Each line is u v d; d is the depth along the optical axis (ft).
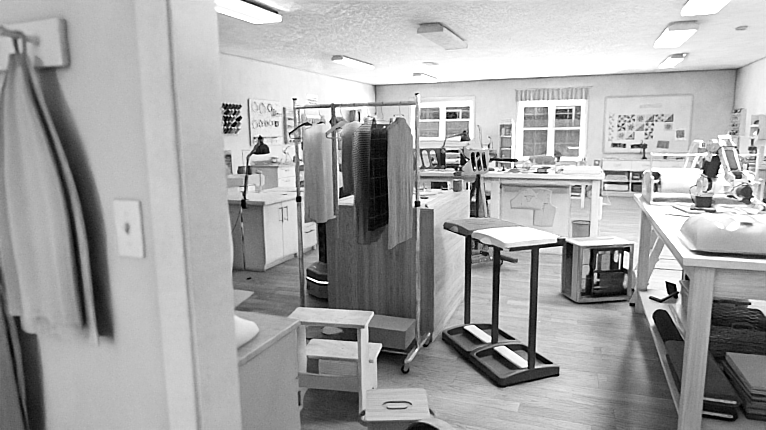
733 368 7.594
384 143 9.915
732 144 9.114
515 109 38.011
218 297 3.445
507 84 37.953
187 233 3.149
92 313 3.331
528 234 9.196
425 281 10.983
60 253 3.278
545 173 18.209
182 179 3.099
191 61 3.114
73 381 3.748
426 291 11.008
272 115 27.897
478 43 22.553
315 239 20.035
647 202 11.201
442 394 8.912
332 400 8.756
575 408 8.397
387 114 41.654
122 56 3.132
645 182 11.801
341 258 11.636
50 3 3.283
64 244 3.276
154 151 3.078
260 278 16.241
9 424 3.760
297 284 15.548
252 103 26.296
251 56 25.480
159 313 3.334
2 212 3.427
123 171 3.266
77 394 3.753
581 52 25.435
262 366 4.743
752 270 6.307
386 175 10.078
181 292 3.194
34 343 3.847
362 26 18.668
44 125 3.235
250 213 16.860
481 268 17.111
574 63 29.578
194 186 3.186
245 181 16.669
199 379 3.302
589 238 13.990
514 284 15.274
